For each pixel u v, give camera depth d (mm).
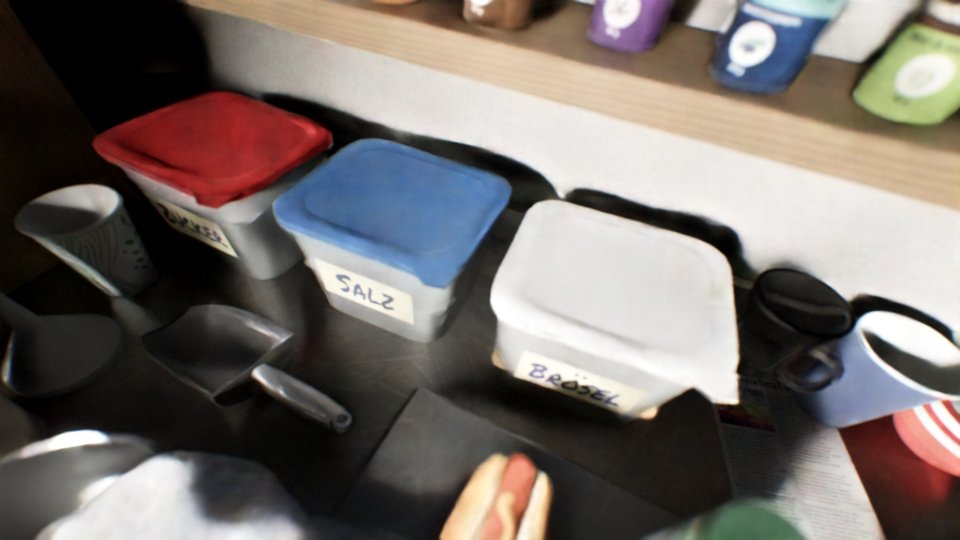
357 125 560
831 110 241
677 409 421
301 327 446
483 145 502
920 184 229
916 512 374
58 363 366
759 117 237
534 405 410
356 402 395
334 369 416
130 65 665
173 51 603
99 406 370
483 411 401
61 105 417
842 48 313
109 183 486
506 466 249
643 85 250
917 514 373
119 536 247
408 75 476
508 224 546
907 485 390
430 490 275
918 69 222
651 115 260
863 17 297
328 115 569
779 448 403
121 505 256
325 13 301
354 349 434
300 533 231
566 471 291
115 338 404
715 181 420
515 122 464
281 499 255
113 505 256
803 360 479
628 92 256
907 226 379
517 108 451
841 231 405
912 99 229
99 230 383
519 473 242
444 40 280
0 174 396
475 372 429
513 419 398
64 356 368
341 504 264
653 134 412
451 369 429
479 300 495
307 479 346
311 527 236
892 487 387
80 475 299
